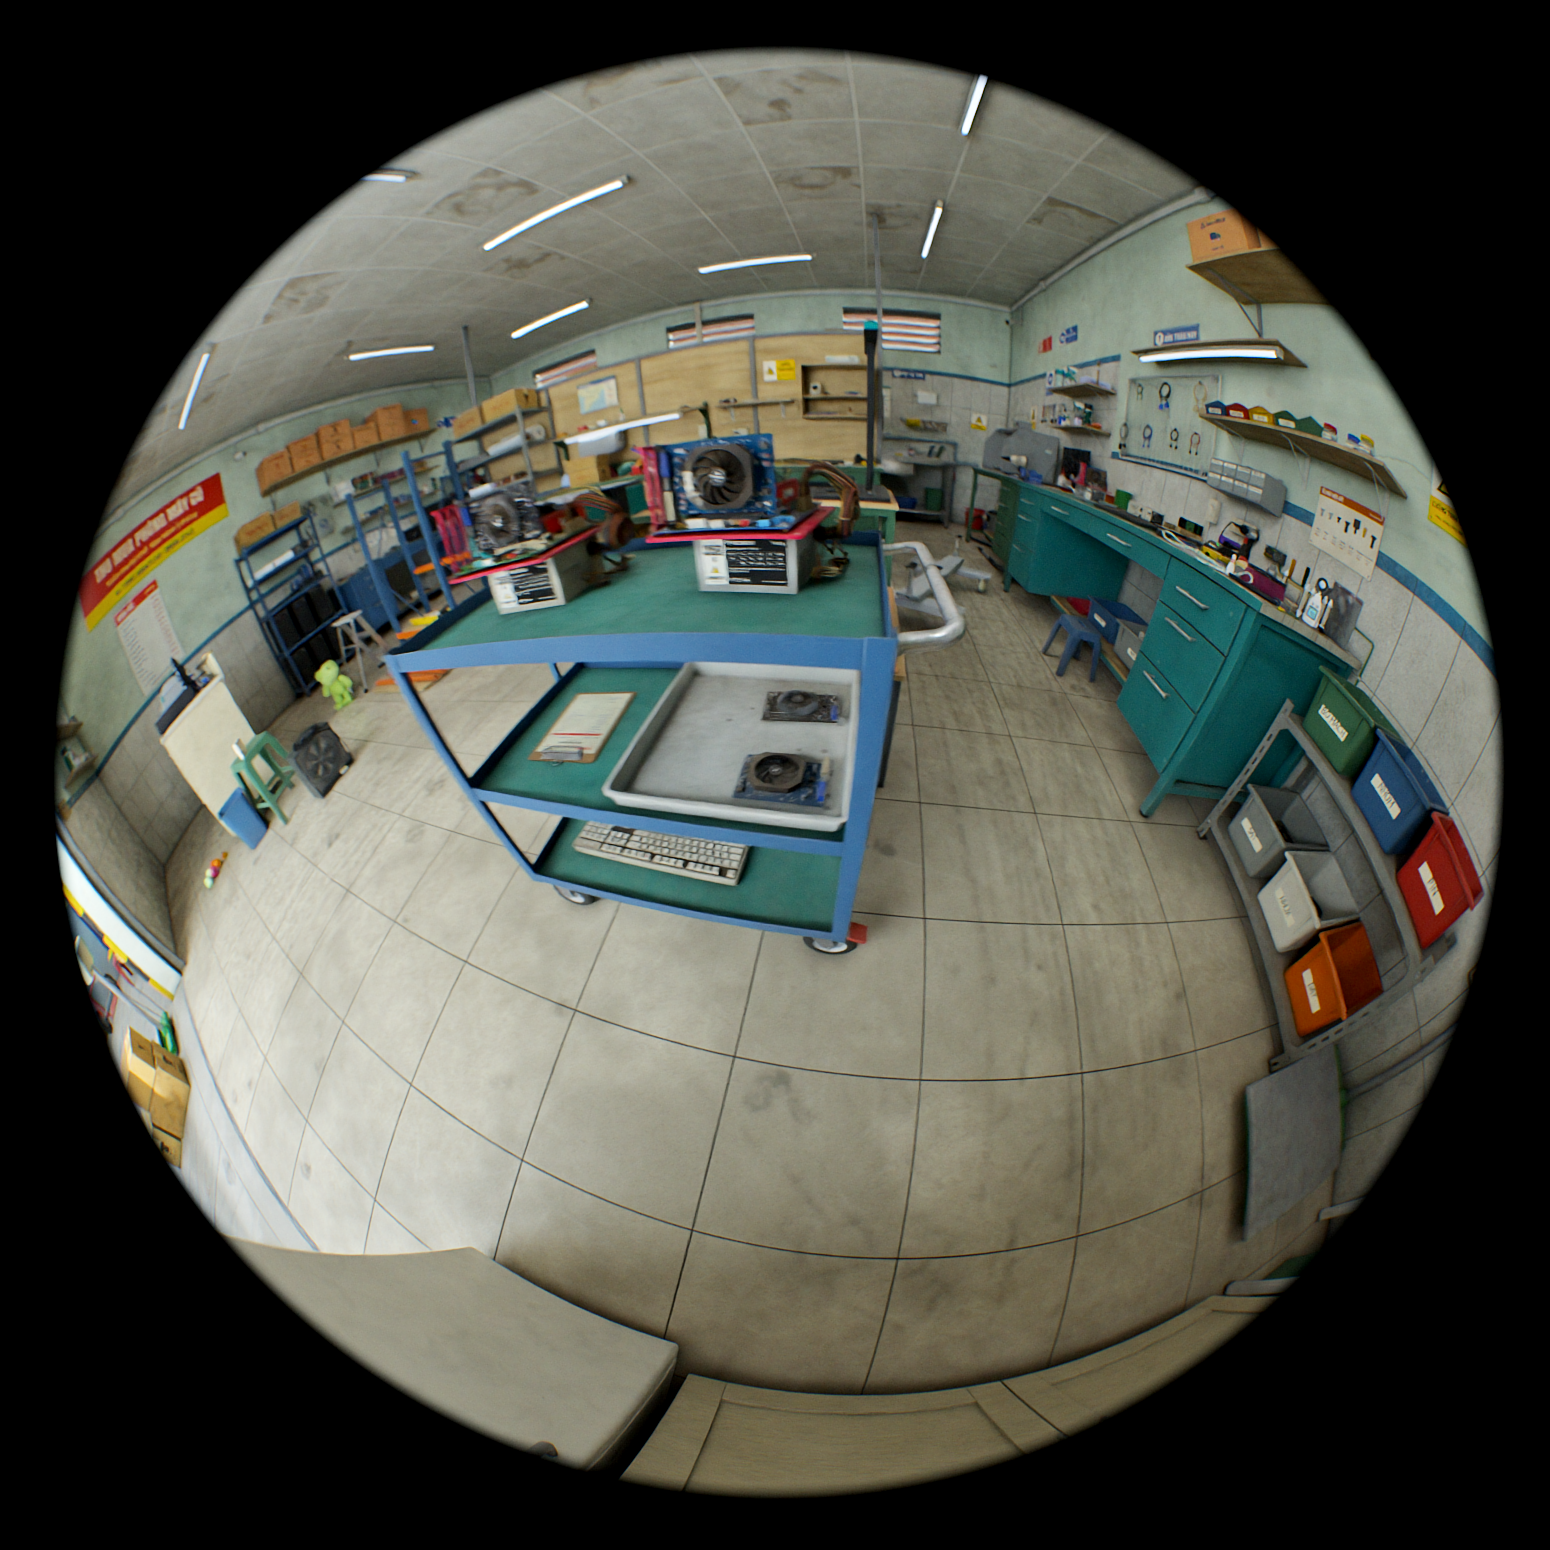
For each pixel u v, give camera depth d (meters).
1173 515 1.390
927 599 2.113
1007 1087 0.652
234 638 1.605
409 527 3.566
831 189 0.921
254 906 0.873
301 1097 0.438
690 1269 0.413
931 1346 0.235
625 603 0.542
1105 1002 0.740
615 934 0.977
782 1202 0.530
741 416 2.735
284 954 0.766
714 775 0.712
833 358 2.158
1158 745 1.059
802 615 0.467
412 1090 0.599
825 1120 0.655
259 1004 0.584
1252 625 0.599
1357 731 0.364
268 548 1.713
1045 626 2.249
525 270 1.363
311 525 1.973
